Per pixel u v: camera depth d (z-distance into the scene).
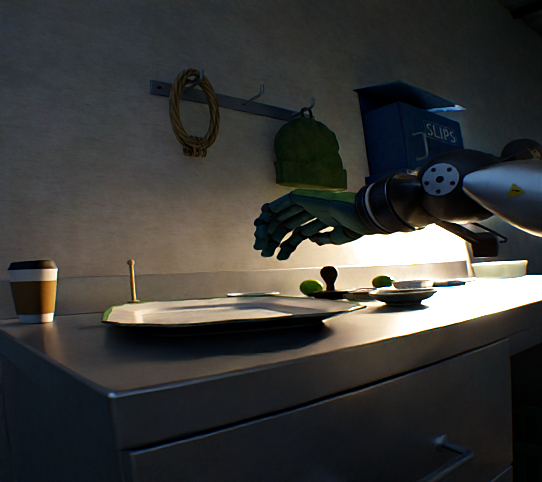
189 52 0.954
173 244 0.876
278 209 0.475
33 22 0.745
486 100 1.907
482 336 0.434
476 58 1.930
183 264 0.884
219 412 0.242
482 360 0.450
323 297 0.817
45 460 0.463
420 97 1.312
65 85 0.774
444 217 0.338
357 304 0.482
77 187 0.772
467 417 0.421
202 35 0.982
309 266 1.091
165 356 0.308
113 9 0.848
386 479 0.336
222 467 0.248
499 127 1.947
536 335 0.606
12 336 0.443
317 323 0.457
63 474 0.398
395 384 0.355
